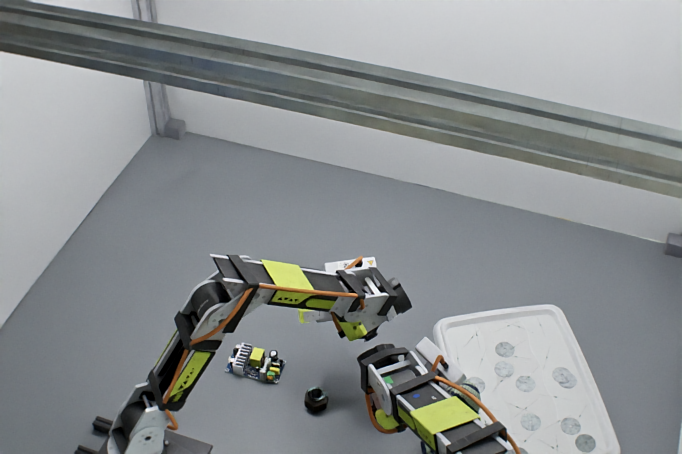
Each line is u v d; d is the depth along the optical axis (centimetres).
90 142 203.9
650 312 189.3
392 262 199.7
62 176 195.9
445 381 129.4
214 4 203.3
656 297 192.3
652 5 168.4
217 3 202.8
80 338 184.0
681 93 178.4
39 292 192.9
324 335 185.1
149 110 226.2
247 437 167.6
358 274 156.7
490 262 199.8
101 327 186.1
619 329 186.0
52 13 86.6
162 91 224.0
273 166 222.6
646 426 168.8
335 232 206.3
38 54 87.3
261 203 213.1
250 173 220.8
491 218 209.7
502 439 115.9
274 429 168.9
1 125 170.4
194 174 220.5
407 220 209.2
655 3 168.0
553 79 186.8
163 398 144.8
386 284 155.4
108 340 183.7
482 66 190.7
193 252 201.7
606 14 173.1
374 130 211.8
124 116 216.1
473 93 76.8
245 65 79.8
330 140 218.3
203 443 163.4
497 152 76.7
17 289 188.8
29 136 180.3
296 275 145.7
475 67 191.4
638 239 205.0
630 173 73.5
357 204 213.0
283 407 172.4
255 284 135.5
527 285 194.9
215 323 138.0
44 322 186.9
